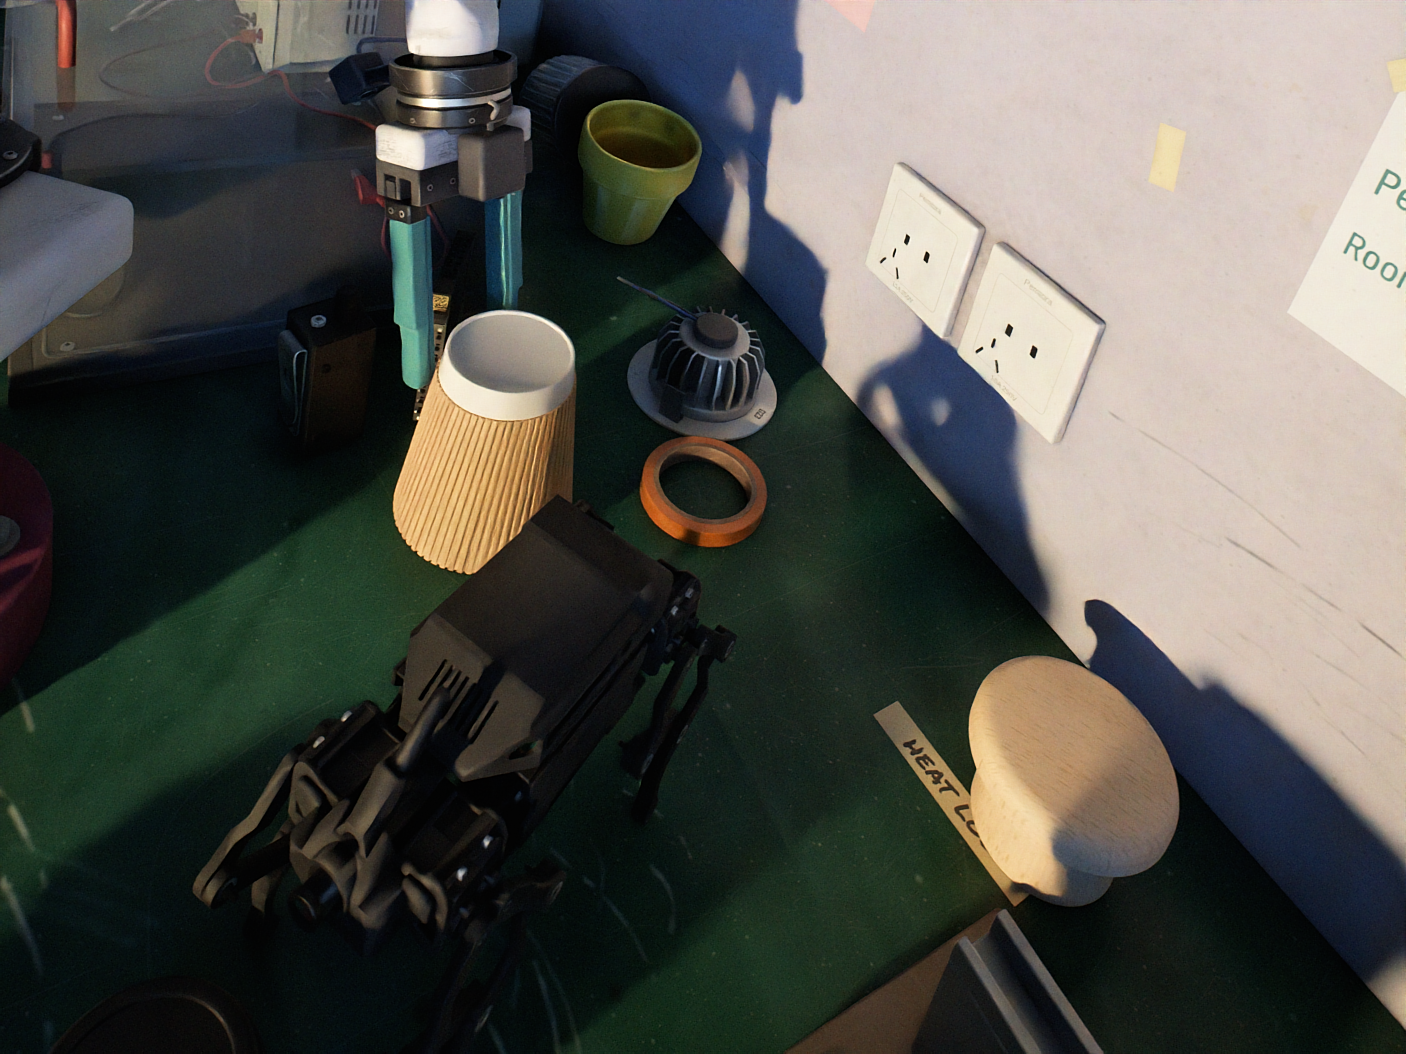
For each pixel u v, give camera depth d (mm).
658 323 832
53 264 479
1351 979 494
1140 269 594
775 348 835
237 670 510
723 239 946
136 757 466
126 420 632
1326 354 509
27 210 502
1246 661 542
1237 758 546
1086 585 623
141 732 475
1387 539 487
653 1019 421
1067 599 635
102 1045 299
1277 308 529
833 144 818
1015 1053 376
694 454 703
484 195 578
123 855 431
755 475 688
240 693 501
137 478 597
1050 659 550
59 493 577
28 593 480
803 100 850
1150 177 587
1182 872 523
